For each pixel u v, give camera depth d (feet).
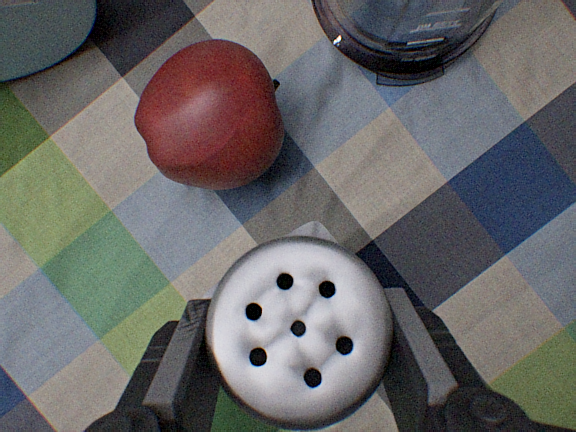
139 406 0.218
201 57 0.542
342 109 0.731
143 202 0.744
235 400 0.261
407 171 0.735
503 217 0.737
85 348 0.759
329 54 0.727
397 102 0.729
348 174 0.737
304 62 0.728
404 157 0.734
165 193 0.743
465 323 0.748
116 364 0.760
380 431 0.760
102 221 0.747
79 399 0.764
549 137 0.729
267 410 0.257
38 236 0.750
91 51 0.732
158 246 0.748
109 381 0.762
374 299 0.270
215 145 0.534
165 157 0.551
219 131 0.529
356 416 0.759
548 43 0.721
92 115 0.738
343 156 0.735
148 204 0.744
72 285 0.754
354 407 0.258
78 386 0.763
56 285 0.754
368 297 0.271
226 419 0.762
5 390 0.765
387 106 0.730
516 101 0.727
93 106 0.737
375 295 0.271
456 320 0.748
